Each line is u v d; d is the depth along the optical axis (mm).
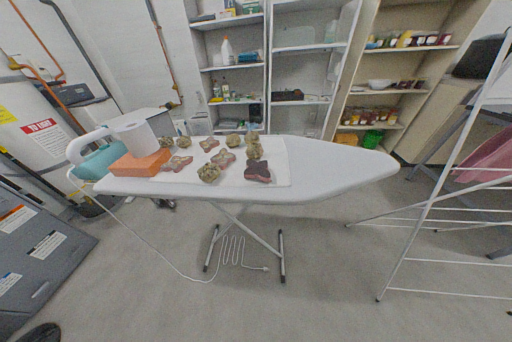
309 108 1845
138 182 443
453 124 1096
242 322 791
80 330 802
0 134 839
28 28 1147
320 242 1092
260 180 385
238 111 1990
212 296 893
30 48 1165
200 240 1188
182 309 853
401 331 702
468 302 750
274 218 1291
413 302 779
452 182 1415
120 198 1578
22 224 816
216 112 1980
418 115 1450
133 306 877
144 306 875
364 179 375
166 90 1919
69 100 1293
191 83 1824
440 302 765
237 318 805
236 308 840
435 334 680
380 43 1272
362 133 1955
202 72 1509
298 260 1012
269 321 785
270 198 354
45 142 998
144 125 454
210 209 1427
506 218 1079
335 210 1295
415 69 1423
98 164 484
